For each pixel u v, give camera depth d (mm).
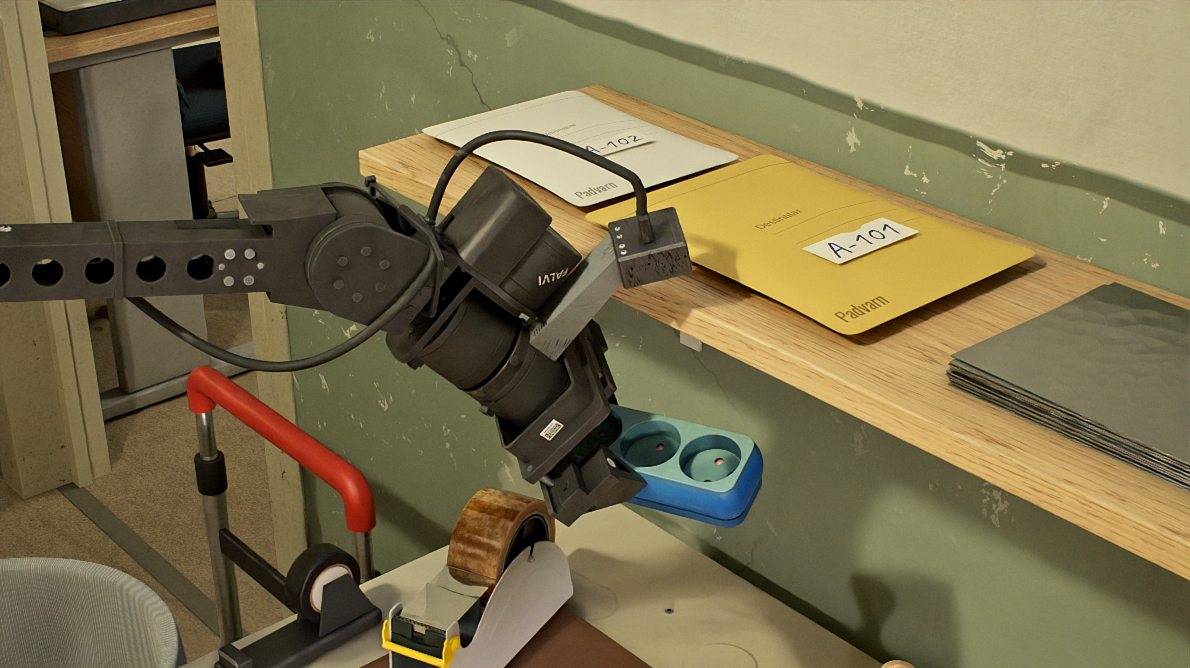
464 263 993
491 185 1009
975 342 1001
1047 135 1100
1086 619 1198
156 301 3229
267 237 956
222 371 3369
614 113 1311
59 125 3175
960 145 1157
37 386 2944
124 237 932
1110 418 886
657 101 1384
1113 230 1083
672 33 1346
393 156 1283
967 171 1159
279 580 1779
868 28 1189
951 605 1297
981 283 1074
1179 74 1014
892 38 1175
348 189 1005
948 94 1152
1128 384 919
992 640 1275
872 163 1224
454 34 1575
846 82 1220
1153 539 828
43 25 2997
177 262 940
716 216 1120
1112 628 1182
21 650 1757
